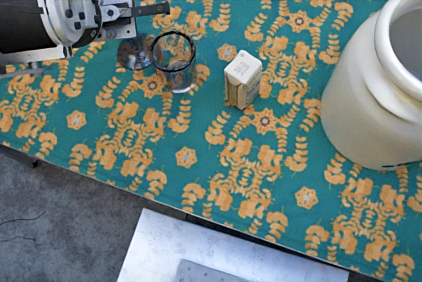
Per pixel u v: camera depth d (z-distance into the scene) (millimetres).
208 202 594
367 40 447
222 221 585
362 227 572
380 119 449
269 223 581
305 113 623
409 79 387
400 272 553
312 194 589
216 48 660
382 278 552
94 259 1338
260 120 623
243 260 860
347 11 667
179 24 676
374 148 510
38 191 1411
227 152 613
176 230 885
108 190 1399
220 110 631
